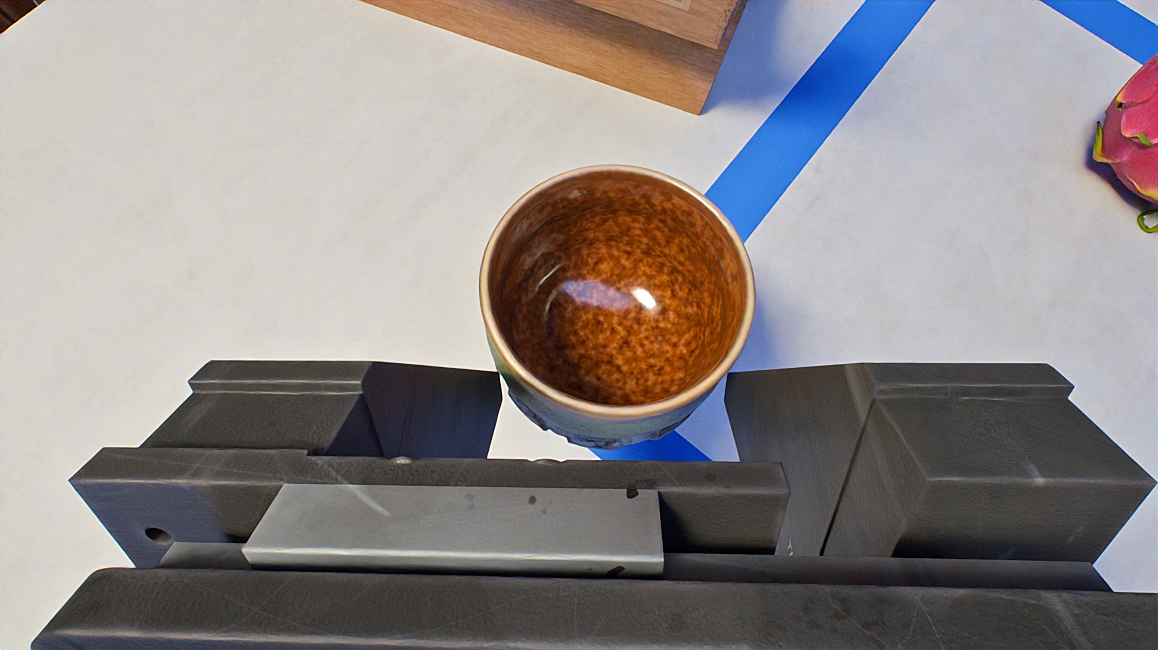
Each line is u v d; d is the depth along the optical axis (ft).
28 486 0.893
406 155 1.063
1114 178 1.126
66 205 1.007
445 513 0.179
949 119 1.141
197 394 0.253
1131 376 1.027
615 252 0.658
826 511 0.290
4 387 0.927
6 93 1.054
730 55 1.152
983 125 1.141
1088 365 1.028
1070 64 1.188
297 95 1.083
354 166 1.053
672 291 0.650
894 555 0.224
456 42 1.128
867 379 0.243
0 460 0.900
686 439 0.960
